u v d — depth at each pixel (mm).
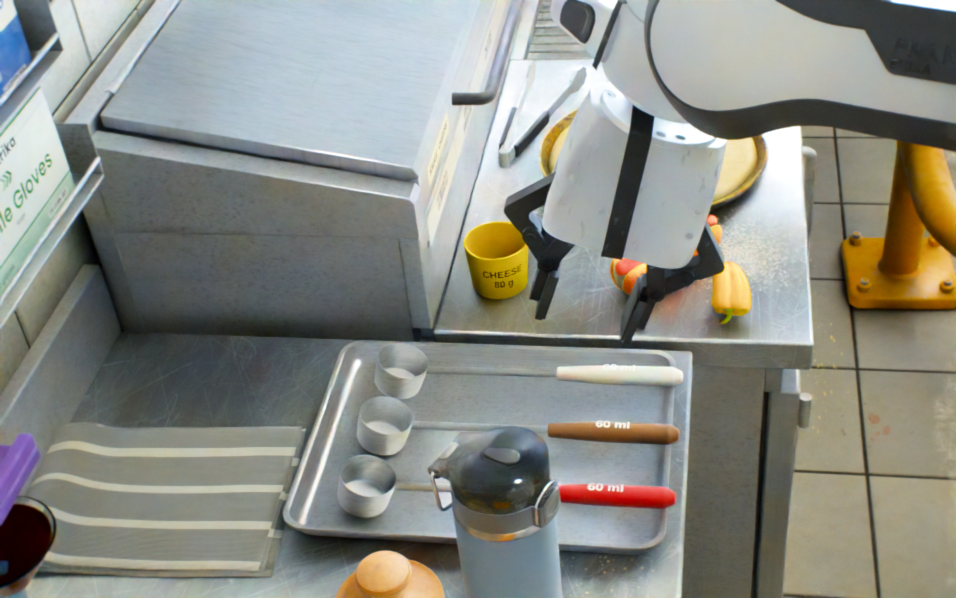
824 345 2774
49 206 1270
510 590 1028
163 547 1277
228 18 1622
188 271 1512
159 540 1284
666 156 793
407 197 1400
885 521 2390
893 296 2823
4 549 1125
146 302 1553
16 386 1342
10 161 1198
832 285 2926
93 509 1324
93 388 1483
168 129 1433
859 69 567
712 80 607
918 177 2539
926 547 2336
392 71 1563
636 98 758
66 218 1284
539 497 975
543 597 1048
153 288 1537
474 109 1725
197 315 1554
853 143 3363
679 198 812
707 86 611
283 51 1574
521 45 2028
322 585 1233
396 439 1332
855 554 2337
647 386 1400
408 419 1360
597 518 1262
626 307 908
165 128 1433
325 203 1419
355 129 1461
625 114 786
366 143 1442
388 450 1340
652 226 826
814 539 2372
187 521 1301
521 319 1512
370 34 1625
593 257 1591
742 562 1685
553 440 1349
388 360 1436
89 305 1477
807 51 579
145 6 1683
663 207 816
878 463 2501
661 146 776
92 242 1560
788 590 2289
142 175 1432
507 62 1978
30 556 1116
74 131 1313
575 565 1225
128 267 1522
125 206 1464
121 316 1574
